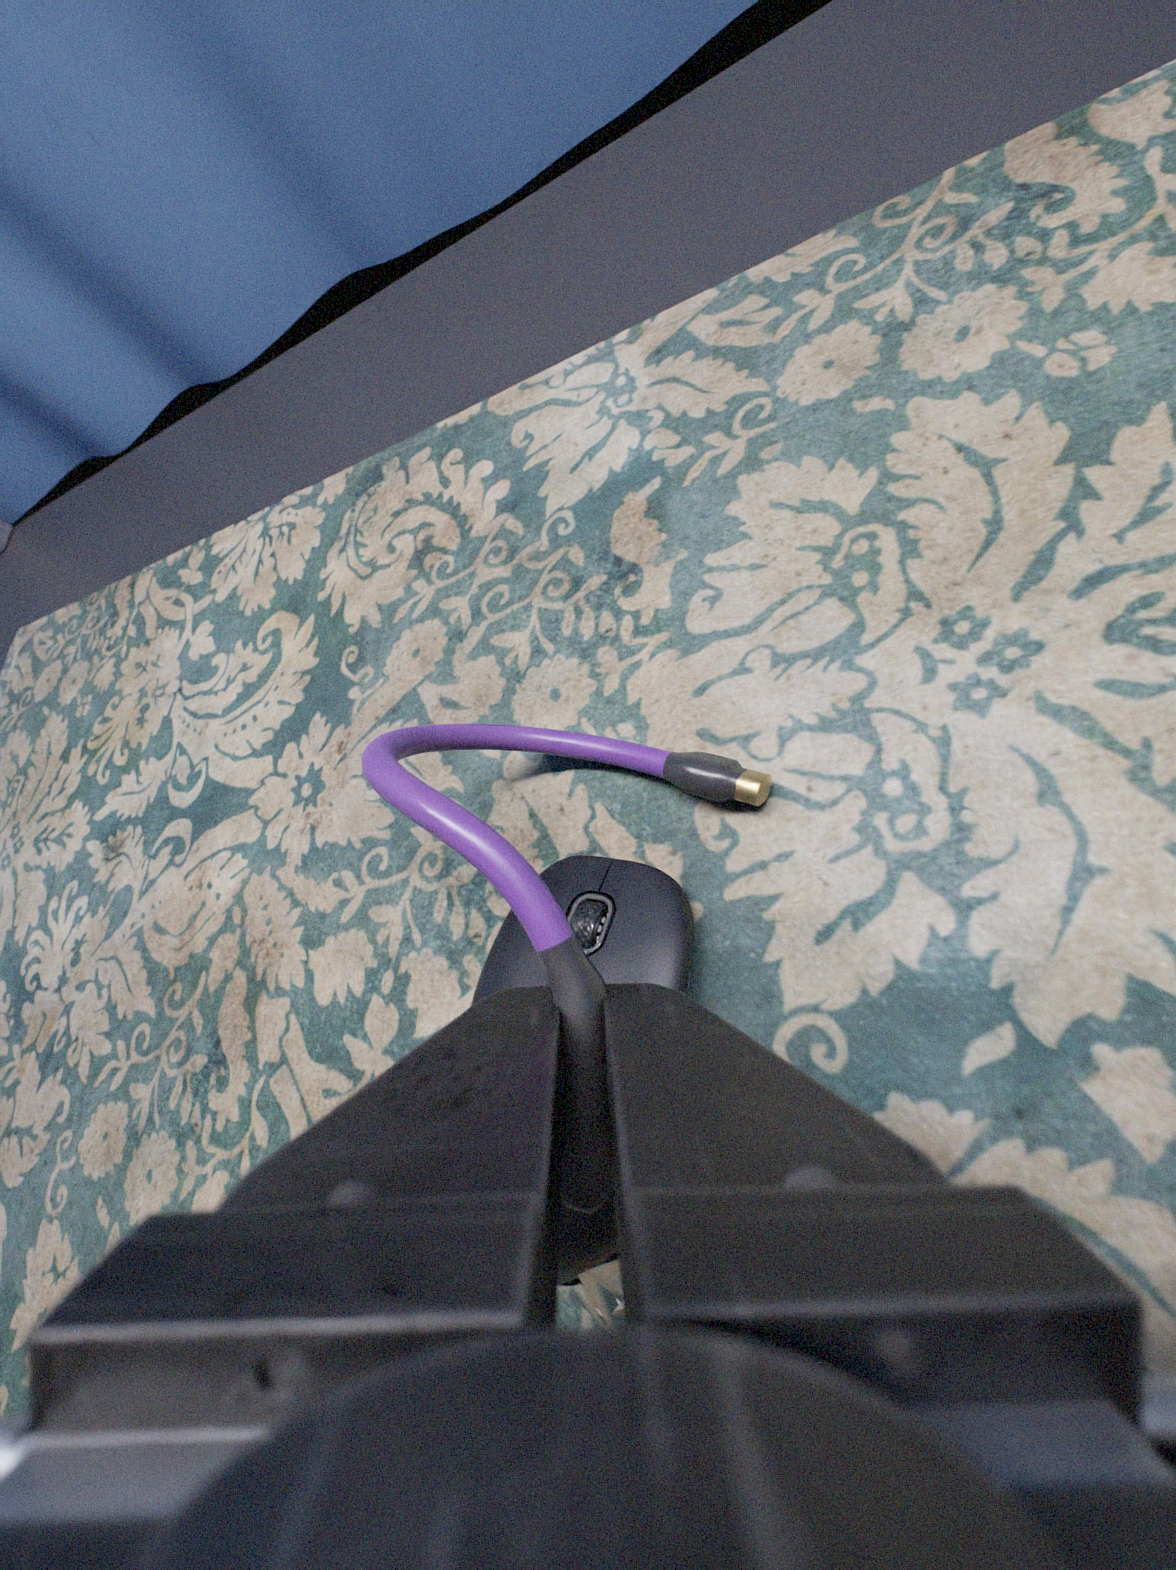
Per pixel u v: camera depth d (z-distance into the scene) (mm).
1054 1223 50
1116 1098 121
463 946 201
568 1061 113
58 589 462
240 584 338
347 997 218
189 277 377
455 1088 87
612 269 272
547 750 194
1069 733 143
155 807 311
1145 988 123
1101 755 138
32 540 522
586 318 270
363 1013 213
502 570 246
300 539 323
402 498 292
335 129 315
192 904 274
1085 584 150
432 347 321
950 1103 129
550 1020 109
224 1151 223
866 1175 67
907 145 217
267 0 275
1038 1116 124
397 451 306
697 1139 74
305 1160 72
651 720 195
